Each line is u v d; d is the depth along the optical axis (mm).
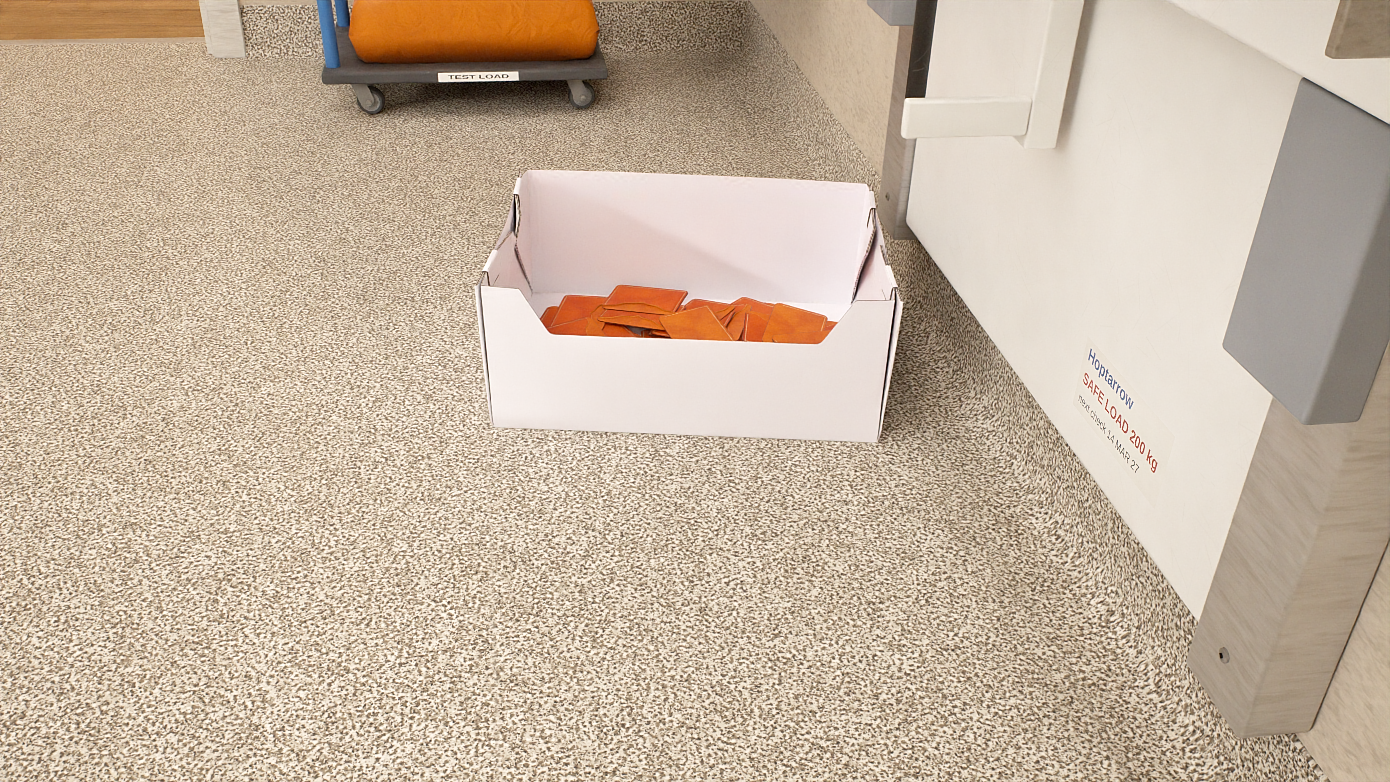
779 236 1638
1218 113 887
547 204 1623
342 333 1582
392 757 1002
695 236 1642
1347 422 736
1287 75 808
